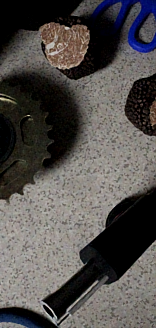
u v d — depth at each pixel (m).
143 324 0.242
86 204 0.269
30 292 0.253
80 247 0.260
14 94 0.257
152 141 0.279
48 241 0.263
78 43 0.259
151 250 0.256
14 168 0.247
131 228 0.187
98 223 0.264
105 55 0.304
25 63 0.307
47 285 0.254
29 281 0.256
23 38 0.315
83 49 0.259
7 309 0.251
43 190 0.274
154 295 0.247
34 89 0.299
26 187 0.276
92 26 0.303
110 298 0.249
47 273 0.257
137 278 0.251
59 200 0.271
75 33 0.258
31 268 0.258
